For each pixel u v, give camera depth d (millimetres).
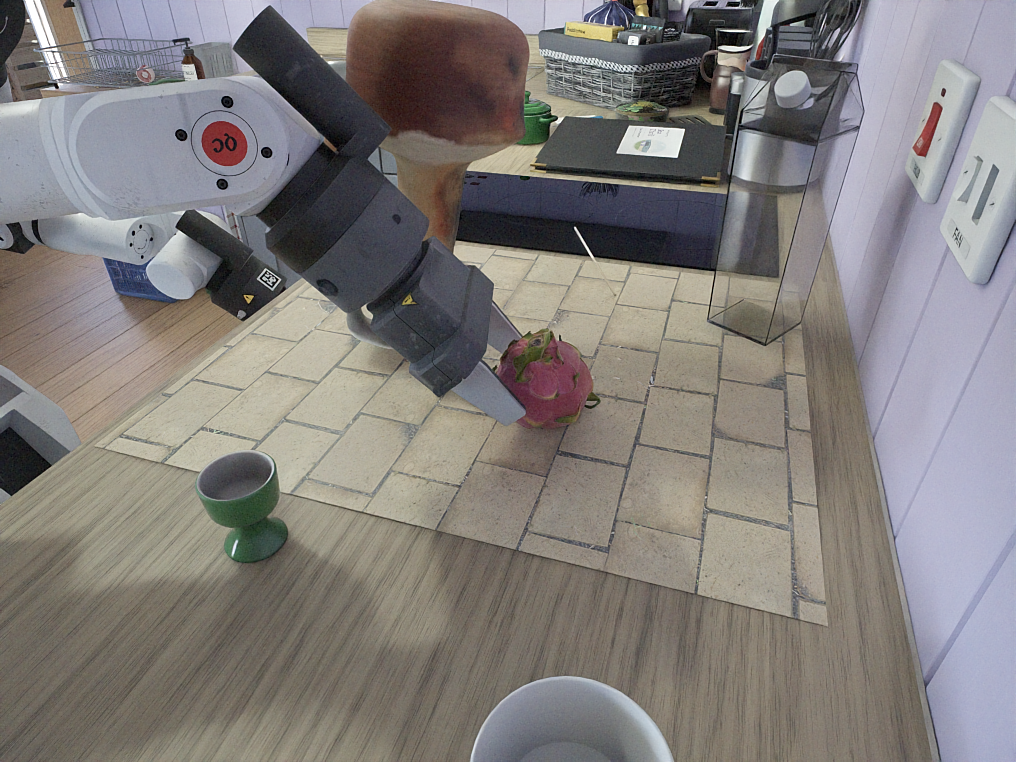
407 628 396
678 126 1260
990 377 348
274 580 426
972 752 301
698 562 434
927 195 480
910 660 376
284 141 367
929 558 385
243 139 359
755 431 546
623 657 379
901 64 664
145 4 2397
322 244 405
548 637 390
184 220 856
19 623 401
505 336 543
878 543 447
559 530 458
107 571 433
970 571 332
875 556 438
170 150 354
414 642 388
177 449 534
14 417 787
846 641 386
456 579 425
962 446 367
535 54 2058
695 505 477
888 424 504
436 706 356
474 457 522
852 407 574
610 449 529
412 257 439
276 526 452
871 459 518
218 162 361
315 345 666
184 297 895
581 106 1567
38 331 2514
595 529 458
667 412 569
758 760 331
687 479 499
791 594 412
